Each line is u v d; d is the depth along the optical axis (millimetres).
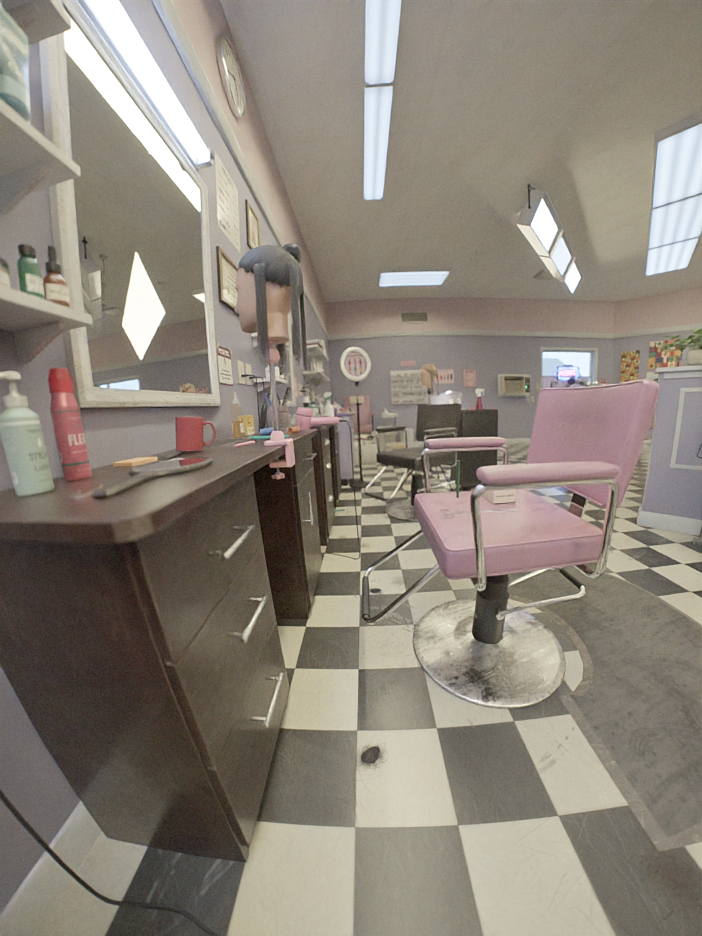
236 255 1491
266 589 726
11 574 328
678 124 1710
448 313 6016
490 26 1268
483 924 367
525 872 425
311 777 633
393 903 405
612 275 4464
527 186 2572
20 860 353
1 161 361
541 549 697
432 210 3040
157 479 456
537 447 1060
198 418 804
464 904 395
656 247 3347
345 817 546
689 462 1620
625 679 784
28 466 377
